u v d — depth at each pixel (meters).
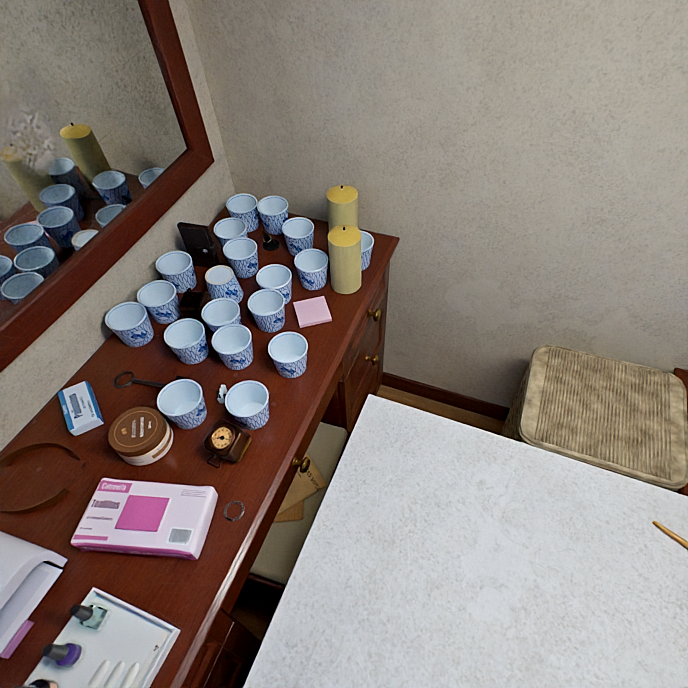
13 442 0.930
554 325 1.357
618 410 1.157
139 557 0.794
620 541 0.819
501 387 1.650
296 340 0.995
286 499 1.151
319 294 1.144
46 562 0.798
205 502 0.797
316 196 1.312
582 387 1.196
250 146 1.272
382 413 0.974
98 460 0.900
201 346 0.998
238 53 1.103
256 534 0.815
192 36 1.109
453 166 1.107
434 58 0.963
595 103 0.928
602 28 0.849
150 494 0.809
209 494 0.806
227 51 1.110
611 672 0.716
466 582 0.784
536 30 0.879
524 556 0.805
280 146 1.237
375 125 1.103
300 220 1.219
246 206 1.302
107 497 0.810
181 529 0.772
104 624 0.731
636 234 1.085
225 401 0.886
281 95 1.135
